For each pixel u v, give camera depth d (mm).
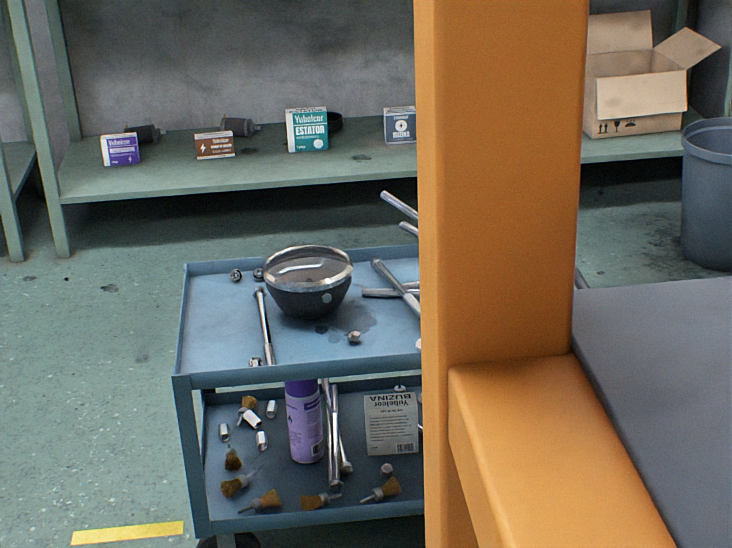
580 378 227
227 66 3650
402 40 3672
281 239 3329
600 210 3424
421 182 236
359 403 2246
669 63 3487
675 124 3464
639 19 3591
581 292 254
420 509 1924
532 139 211
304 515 1902
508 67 204
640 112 3385
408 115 3423
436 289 227
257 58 3648
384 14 3624
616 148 3354
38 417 2513
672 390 216
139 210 3576
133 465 2334
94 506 2215
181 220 3489
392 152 3403
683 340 233
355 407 2233
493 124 209
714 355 227
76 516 2189
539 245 222
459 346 232
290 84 3702
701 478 191
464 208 217
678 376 220
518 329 231
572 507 190
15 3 2912
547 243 222
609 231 3283
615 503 190
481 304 227
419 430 2124
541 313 230
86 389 2612
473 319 229
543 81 206
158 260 3232
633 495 192
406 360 1775
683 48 3492
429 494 273
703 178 2922
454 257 222
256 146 3502
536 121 210
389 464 1993
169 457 2354
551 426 212
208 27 3583
